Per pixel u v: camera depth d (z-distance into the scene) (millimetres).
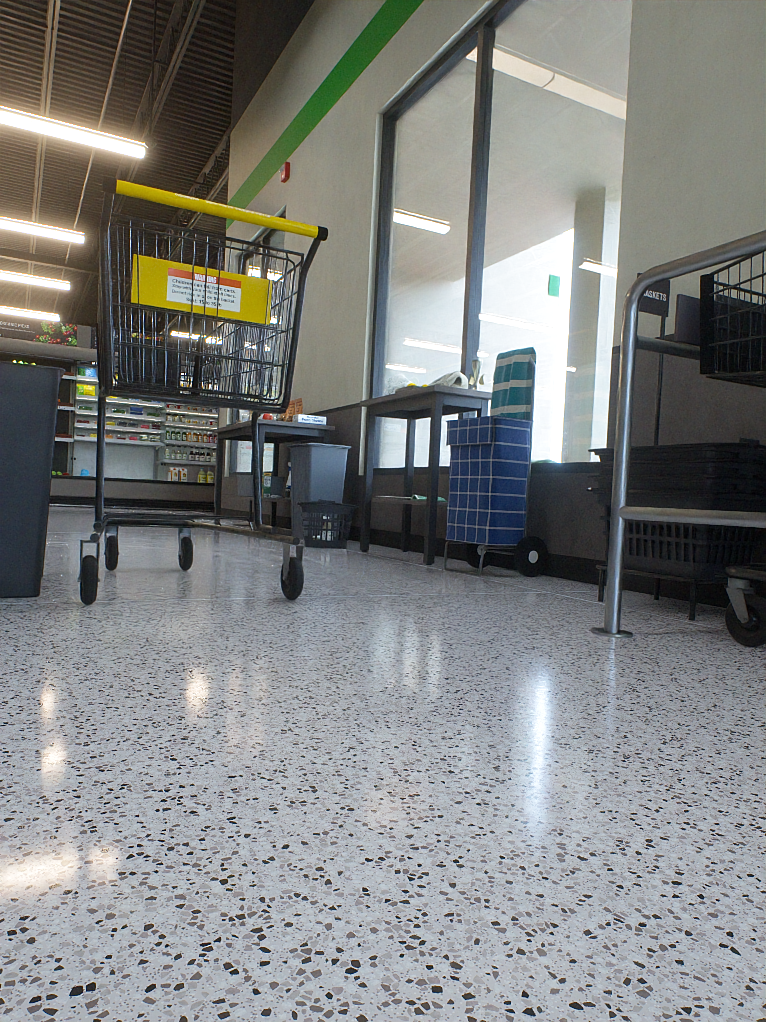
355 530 4917
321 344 5592
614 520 1750
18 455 1834
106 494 8990
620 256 2836
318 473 4647
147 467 9975
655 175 2692
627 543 2281
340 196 5353
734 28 2412
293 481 4872
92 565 1778
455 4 3996
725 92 2435
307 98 6049
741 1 2391
